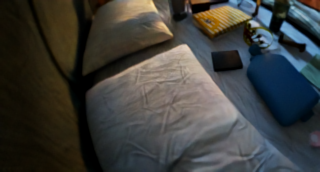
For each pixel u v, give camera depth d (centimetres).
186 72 34.4
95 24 44.5
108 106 21.8
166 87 28.7
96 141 15.1
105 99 23.0
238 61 52.3
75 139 10.4
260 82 42.8
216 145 21.1
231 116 27.6
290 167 20.5
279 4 61.2
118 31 43.3
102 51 37.3
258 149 22.6
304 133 34.4
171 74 32.5
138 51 51.4
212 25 63.9
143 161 15.2
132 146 16.7
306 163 27.0
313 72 52.7
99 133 16.5
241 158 19.9
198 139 21.2
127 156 14.9
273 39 67.6
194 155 18.7
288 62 50.1
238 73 50.1
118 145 16.0
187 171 16.2
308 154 29.1
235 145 21.9
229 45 60.9
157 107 24.0
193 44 58.7
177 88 29.2
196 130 22.5
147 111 22.8
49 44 11.5
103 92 24.7
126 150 15.7
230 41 63.0
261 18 83.0
